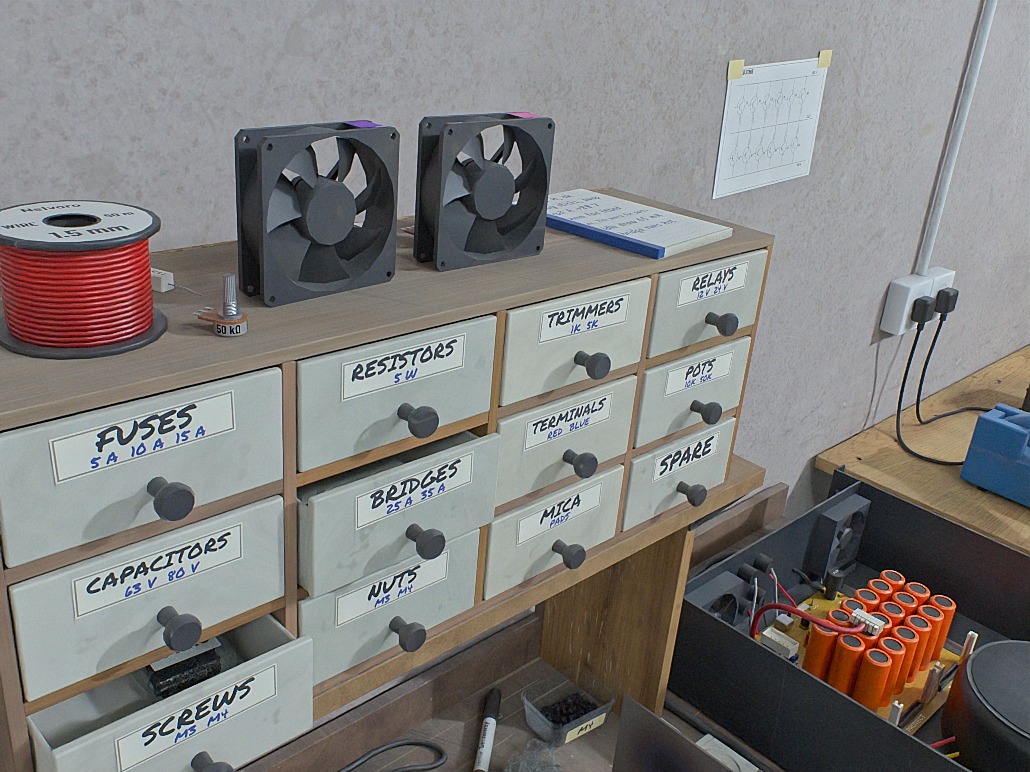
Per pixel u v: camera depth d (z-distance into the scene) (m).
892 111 1.465
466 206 0.664
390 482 0.584
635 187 1.105
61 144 0.663
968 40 1.559
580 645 1.190
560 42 0.949
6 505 0.438
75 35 0.646
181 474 0.496
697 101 1.130
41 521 0.452
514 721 1.147
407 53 0.831
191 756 0.527
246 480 0.525
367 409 0.568
